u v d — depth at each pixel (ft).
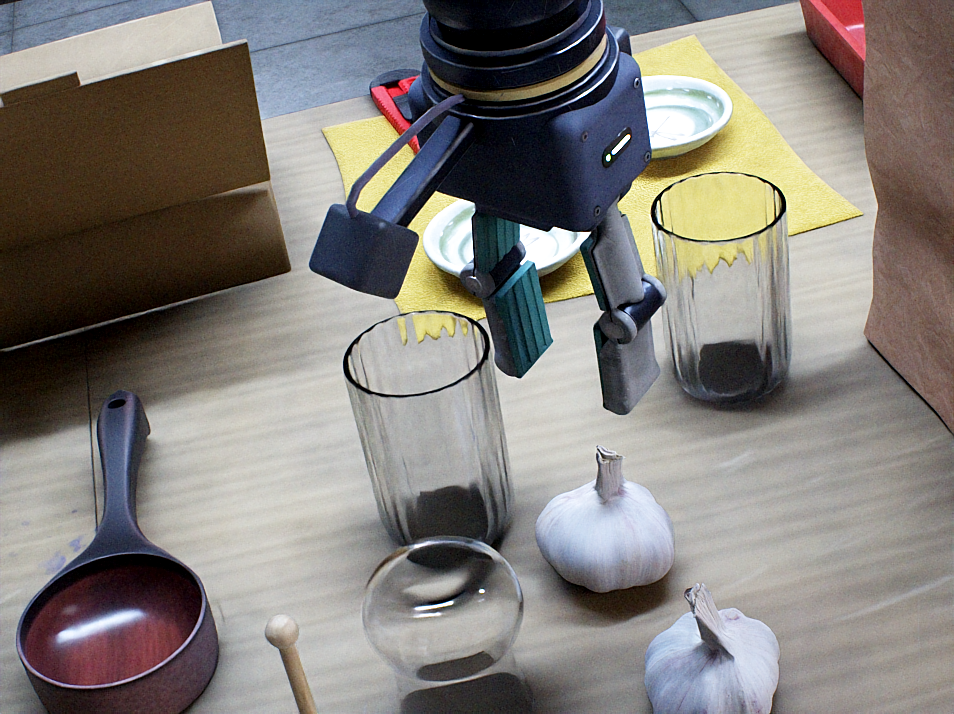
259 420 3.008
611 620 2.493
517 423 2.900
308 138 3.841
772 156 3.488
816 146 3.508
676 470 2.744
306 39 11.494
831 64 3.795
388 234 1.824
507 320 2.256
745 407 2.849
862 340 2.952
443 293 3.243
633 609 2.505
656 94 3.678
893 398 2.811
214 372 3.147
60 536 2.821
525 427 2.888
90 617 2.594
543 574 2.593
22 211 3.069
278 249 3.354
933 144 2.445
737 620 2.268
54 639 2.552
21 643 2.467
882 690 2.303
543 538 2.513
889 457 2.694
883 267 2.814
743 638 2.224
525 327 2.292
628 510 2.471
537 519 2.696
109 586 2.611
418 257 3.359
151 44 2.799
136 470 2.802
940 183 2.464
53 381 3.198
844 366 2.900
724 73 3.813
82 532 2.822
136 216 3.237
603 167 1.967
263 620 2.593
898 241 2.745
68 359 3.252
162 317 3.324
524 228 3.337
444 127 1.922
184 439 2.993
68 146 2.913
